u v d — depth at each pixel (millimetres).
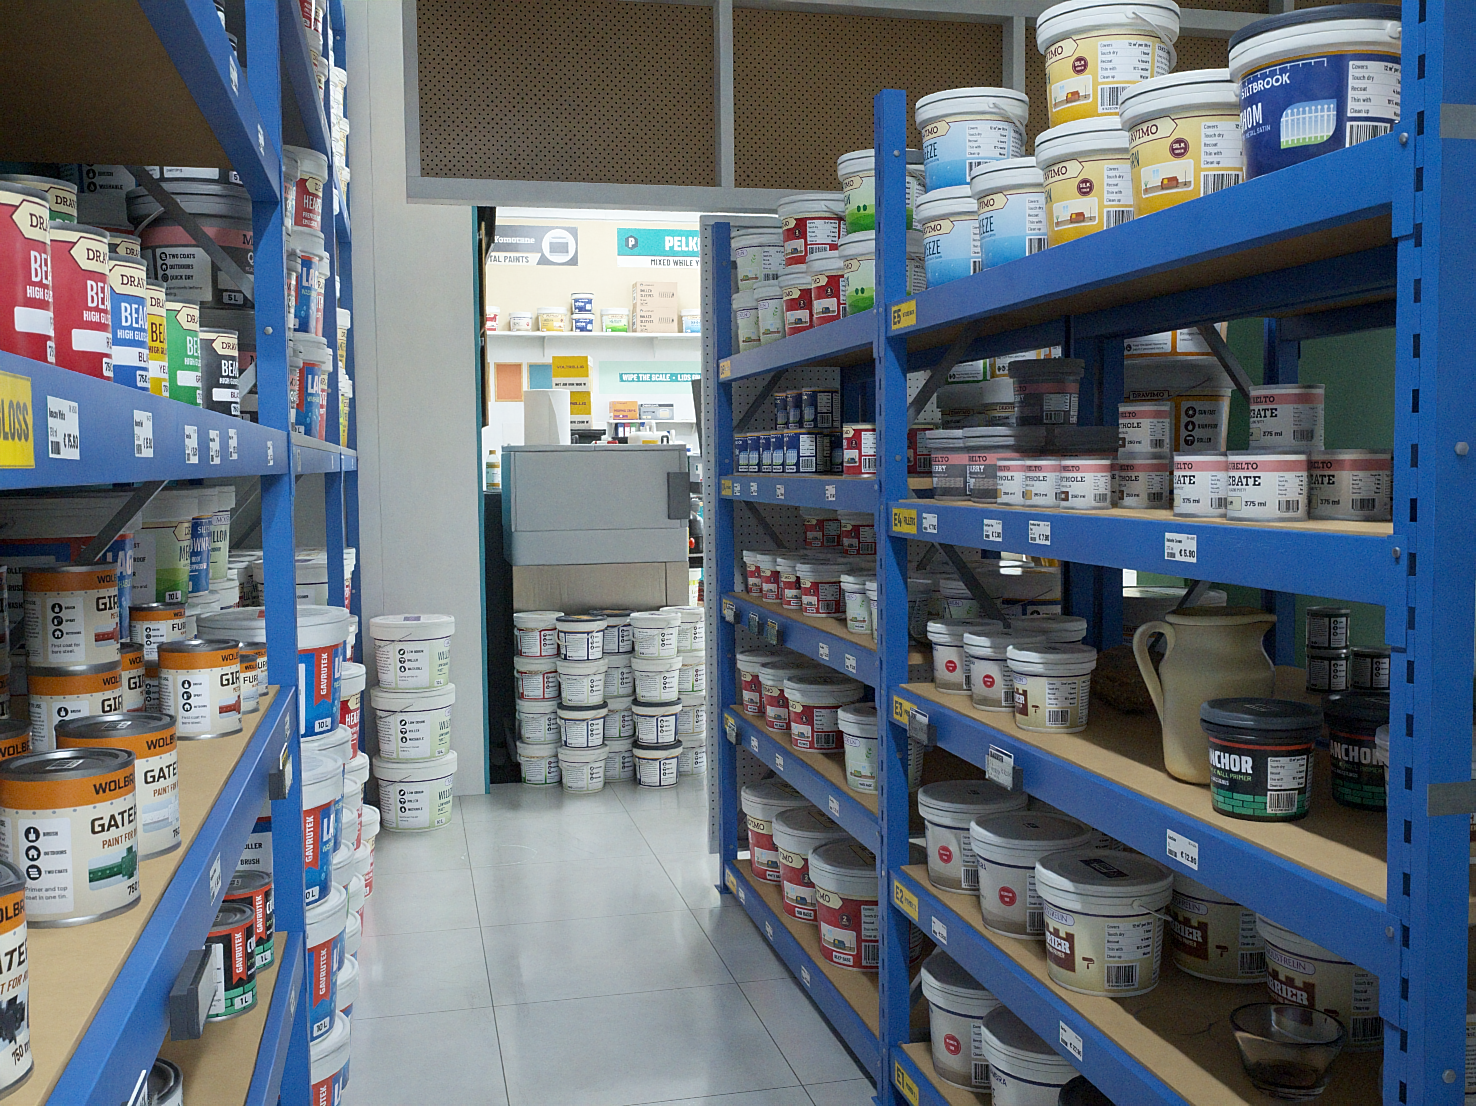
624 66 4187
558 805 5382
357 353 5375
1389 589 1330
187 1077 1734
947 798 2612
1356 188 1368
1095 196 2021
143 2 1263
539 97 4136
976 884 2581
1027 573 3683
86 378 829
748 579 4110
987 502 2421
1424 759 1293
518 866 4570
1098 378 2843
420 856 4700
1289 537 1486
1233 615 1836
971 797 2618
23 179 1419
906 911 2679
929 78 4403
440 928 3966
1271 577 1519
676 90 4226
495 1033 3229
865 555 3726
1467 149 1260
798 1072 3004
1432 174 1265
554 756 5708
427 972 3623
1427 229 1272
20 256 884
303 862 2313
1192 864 1688
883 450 2736
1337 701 1779
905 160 2703
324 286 3954
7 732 1228
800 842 3630
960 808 2562
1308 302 2183
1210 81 1751
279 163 2212
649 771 5635
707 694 4331
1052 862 2195
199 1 1353
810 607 3518
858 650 2927
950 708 2498
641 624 5592
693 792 5569
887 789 2769
